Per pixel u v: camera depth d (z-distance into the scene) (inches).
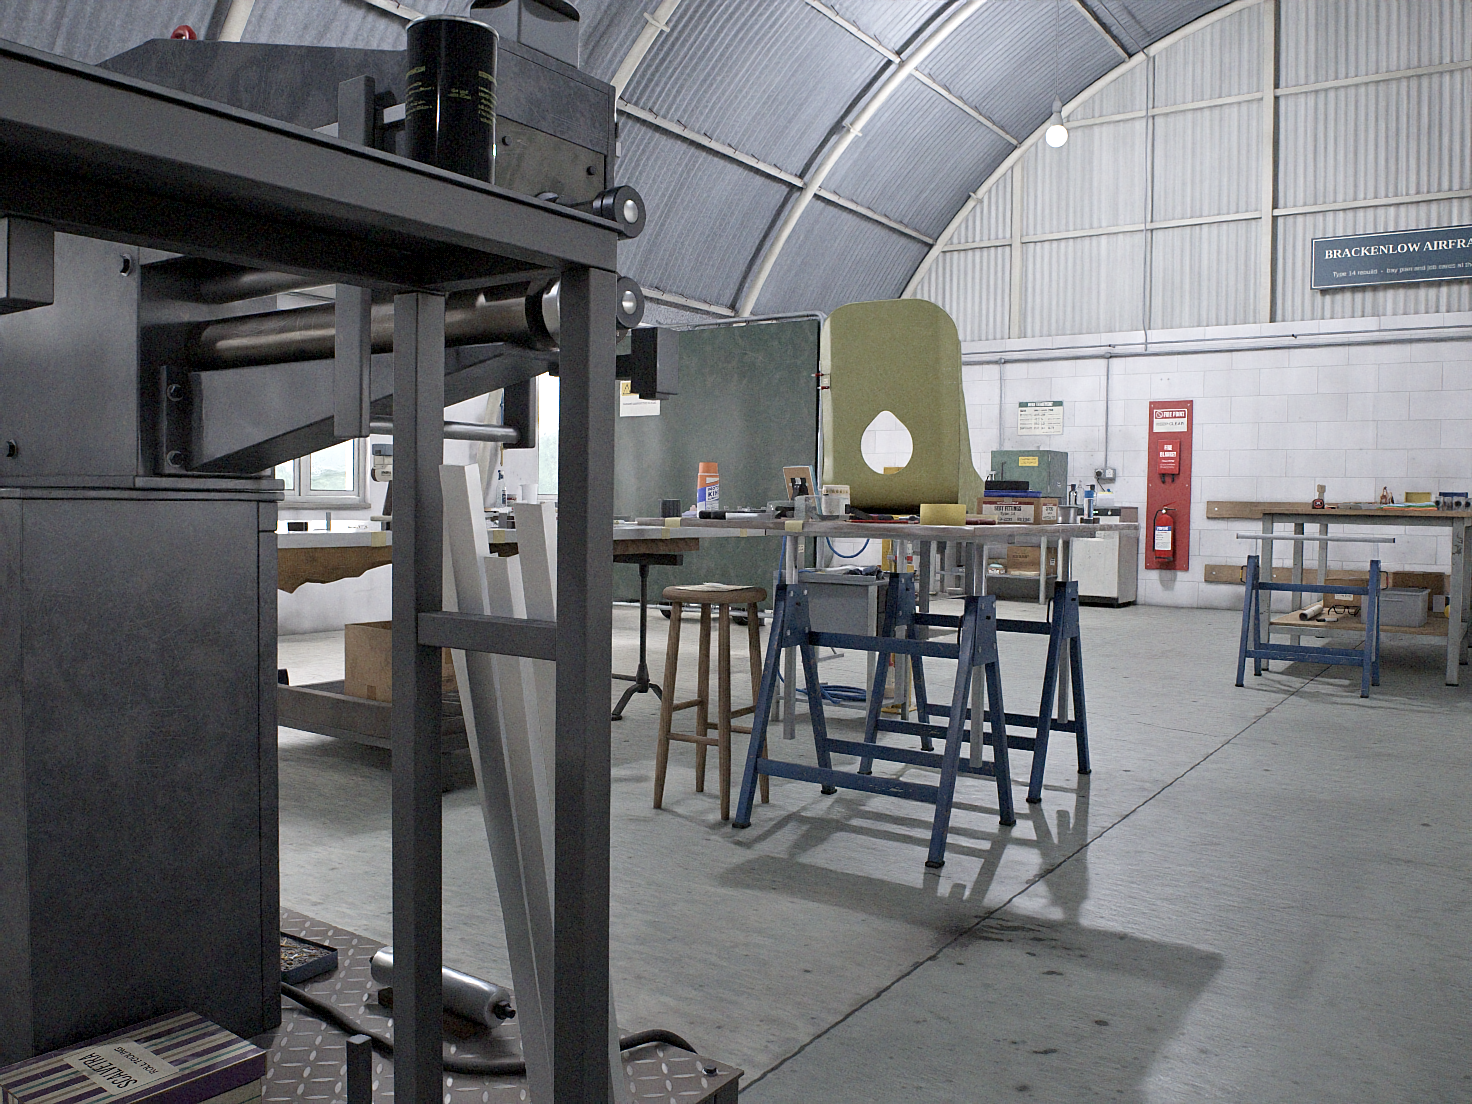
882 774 145.14
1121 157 409.31
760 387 255.32
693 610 266.51
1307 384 373.21
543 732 36.67
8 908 49.74
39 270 27.46
